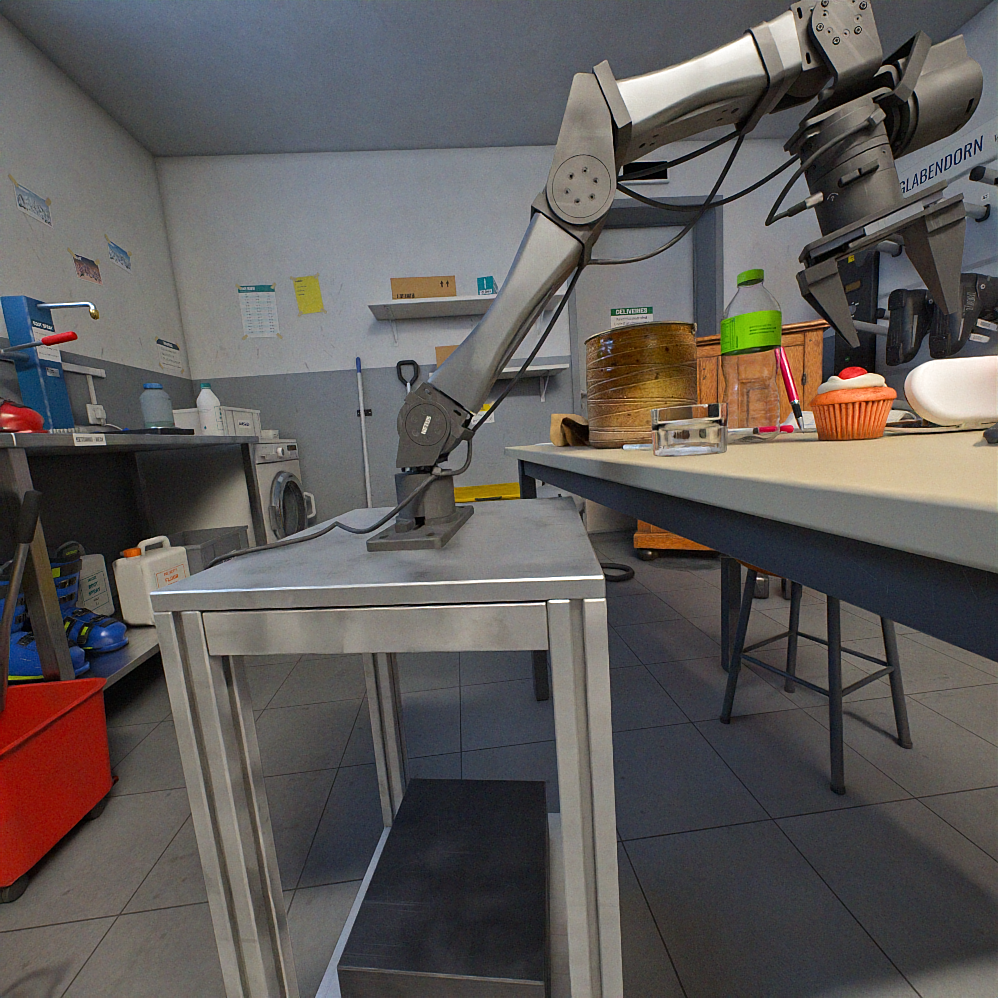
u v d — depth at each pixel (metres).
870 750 1.022
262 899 0.393
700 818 0.881
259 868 0.401
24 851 0.812
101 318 2.041
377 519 0.601
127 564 1.491
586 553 0.359
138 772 1.137
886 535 0.185
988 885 0.720
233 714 0.380
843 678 1.303
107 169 2.161
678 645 1.569
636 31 1.967
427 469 0.485
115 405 2.079
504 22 1.875
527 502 0.648
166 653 0.351
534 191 2.731
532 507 0.601
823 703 1.198
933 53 0.393
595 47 2.033
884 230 0.404
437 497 0.477
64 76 1.951
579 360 3.130
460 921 0.492
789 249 2.908
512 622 0.316
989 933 0.655
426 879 0.542
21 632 1.191
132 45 1.849
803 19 0.392
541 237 0.428
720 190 2.823
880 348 2.443
